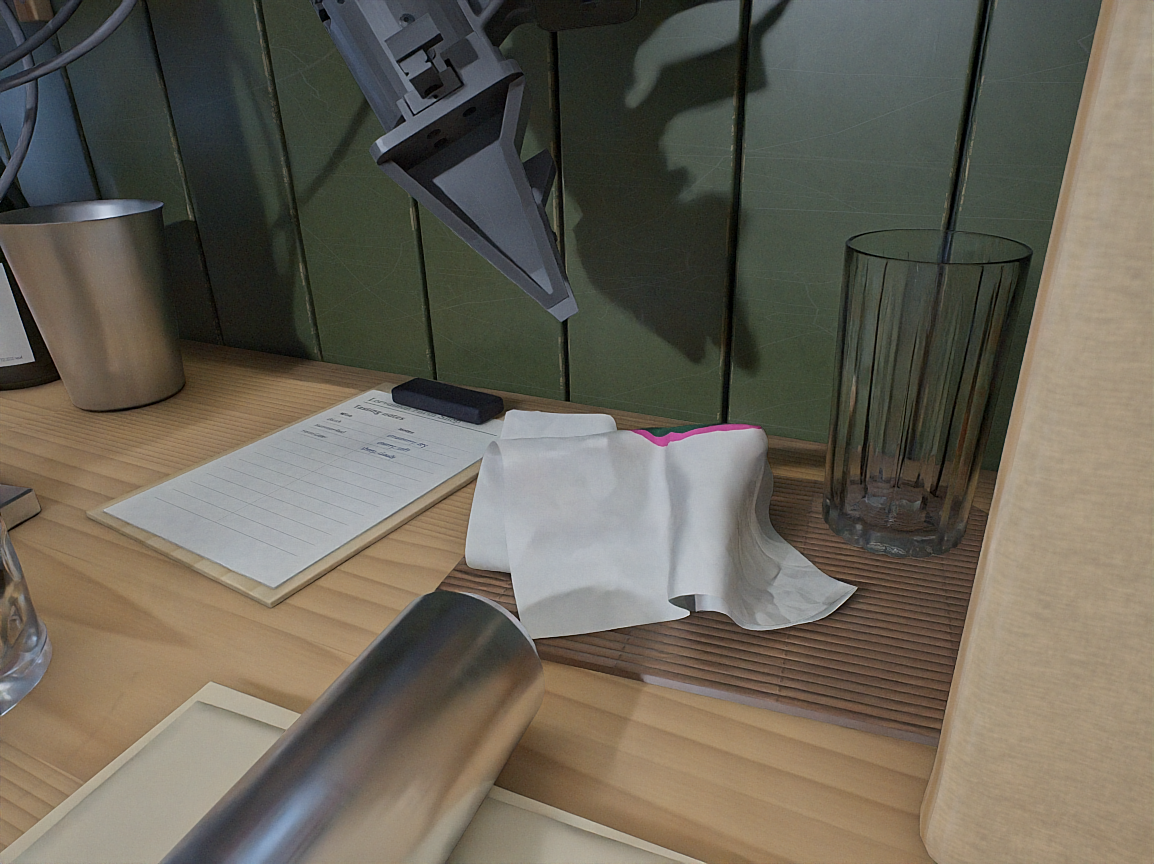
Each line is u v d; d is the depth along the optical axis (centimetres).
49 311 55.0
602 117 49.6
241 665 33.1
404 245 60.2
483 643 24.3
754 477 35.7
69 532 43.4
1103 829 20.8
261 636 34.8
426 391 56.4
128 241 55.0
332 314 66.3
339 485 46.5
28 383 65.4
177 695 31.6
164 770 26.9
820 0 41.9
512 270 30.2
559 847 23.8
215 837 17.8
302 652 33.8
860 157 44.0
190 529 42.3
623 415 56.1
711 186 48.3
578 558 36.1
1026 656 19.9
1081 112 15.7
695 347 52.9
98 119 69.5
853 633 33.3
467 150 29.7
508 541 35.9
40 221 59.2
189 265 71.8
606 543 36.6
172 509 44.4
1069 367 17.0
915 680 30.7
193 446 53.2
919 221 44.0
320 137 59.7
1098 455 17.3
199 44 61.3
